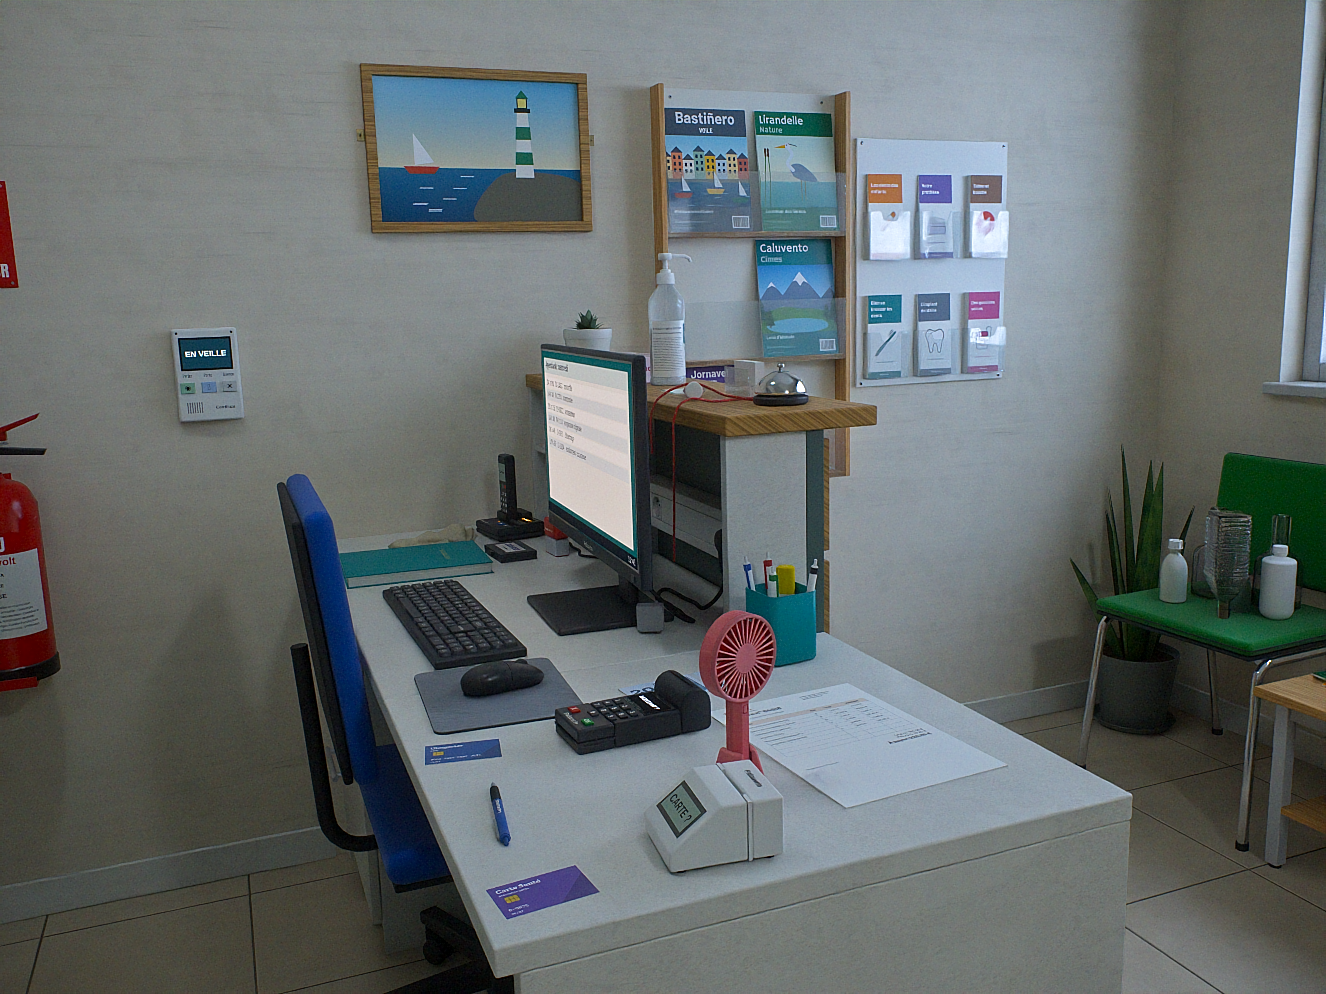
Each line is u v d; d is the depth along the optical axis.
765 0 2.640
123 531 2.305
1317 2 2.747
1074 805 1.109
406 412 2.480
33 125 2.136
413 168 2.397
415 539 2.338
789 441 1.625
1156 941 2.147
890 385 2.933
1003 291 3.009
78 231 2.191
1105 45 3.017
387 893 2.158
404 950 2.189
